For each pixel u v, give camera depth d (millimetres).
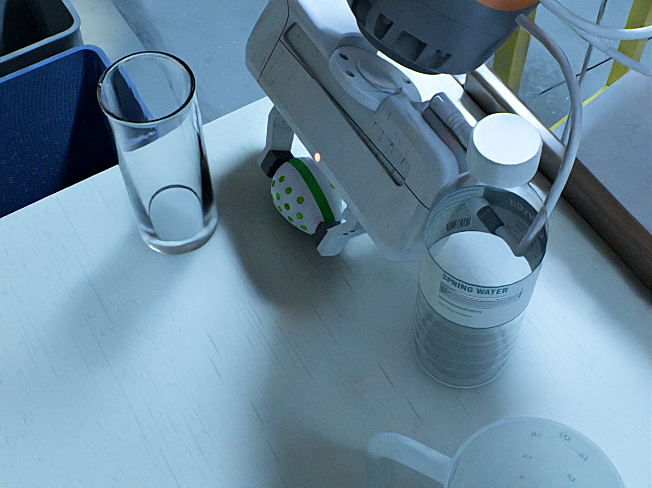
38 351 633
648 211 1449
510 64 1349
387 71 616
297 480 584
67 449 596
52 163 1457
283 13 641
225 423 604
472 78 734
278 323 642
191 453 594
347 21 627
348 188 606
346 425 602
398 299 651
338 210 657
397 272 663
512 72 1365
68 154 1461
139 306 650
